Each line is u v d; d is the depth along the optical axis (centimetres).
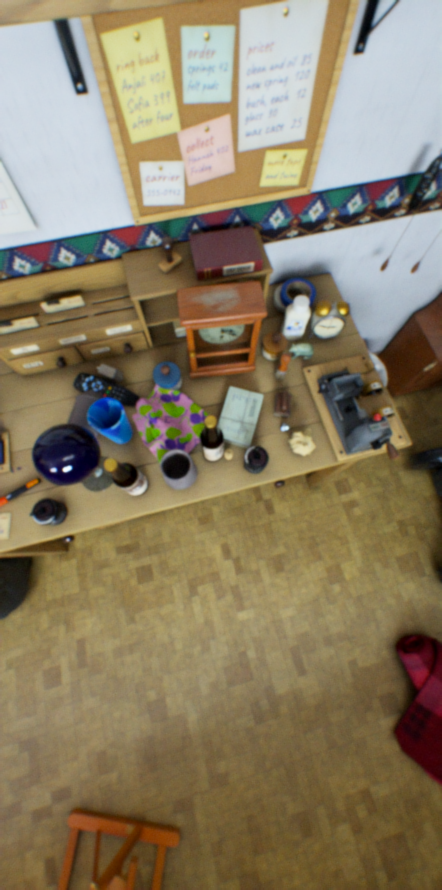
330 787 123.4
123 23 48.5
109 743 127.5
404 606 143.7
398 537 153.3
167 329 100.6
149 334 93.8
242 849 117.6
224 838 118.5
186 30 50.7
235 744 127.5
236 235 81.1
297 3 51.0
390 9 50.5
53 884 114.4
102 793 122.5
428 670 125.6
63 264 83.0
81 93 54.6
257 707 131.5
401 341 160.1
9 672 135.1
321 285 107.5
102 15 47.3
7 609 131.9
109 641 138.9
